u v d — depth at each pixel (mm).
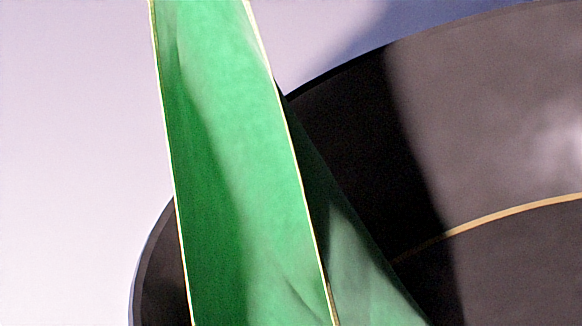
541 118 762
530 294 708
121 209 851
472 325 699
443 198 761
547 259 726
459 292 721
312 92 727
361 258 634
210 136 628
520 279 719
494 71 755
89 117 943
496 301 709
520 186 764
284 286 668
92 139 920
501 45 750
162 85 579
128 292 786
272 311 655
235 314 631
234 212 647
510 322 695
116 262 810
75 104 960
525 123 763
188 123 607
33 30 1059
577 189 762
